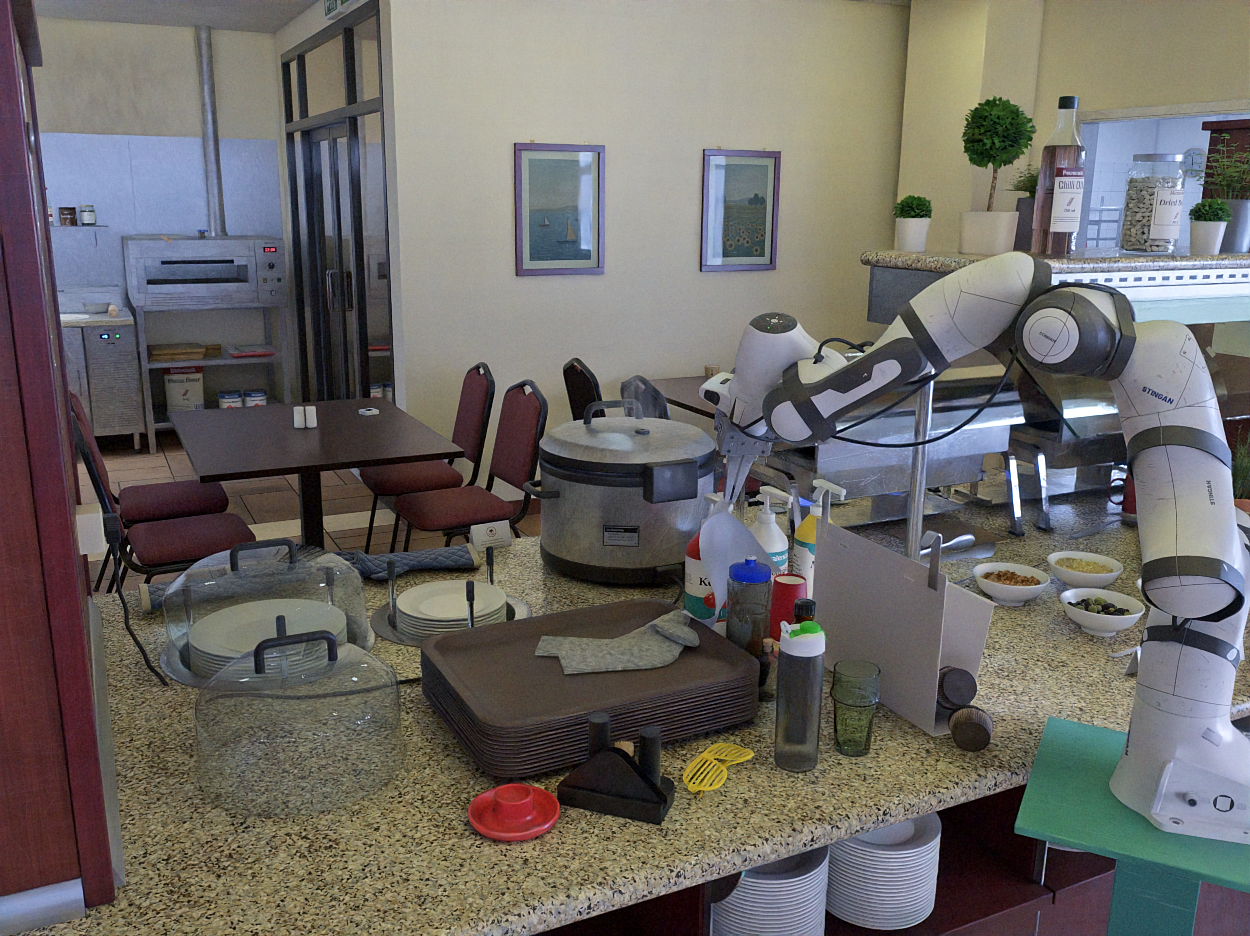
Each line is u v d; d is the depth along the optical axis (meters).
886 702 1.760
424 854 1.354
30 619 1.155
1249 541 1.333
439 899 1.268
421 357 5.505
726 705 1.647
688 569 2.053
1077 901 2.031
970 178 5.831
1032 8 5.742
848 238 6.515
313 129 6.999
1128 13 5.334
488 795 1.466
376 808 1.454
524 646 1.786
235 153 7.747
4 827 1.190
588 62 5.553
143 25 7.324
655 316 6.049
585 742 1.544
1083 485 3.076
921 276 2.137
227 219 7.820
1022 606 2.204
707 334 6.225
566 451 2.250
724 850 1.373
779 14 5.978
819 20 6.098
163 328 7.796
